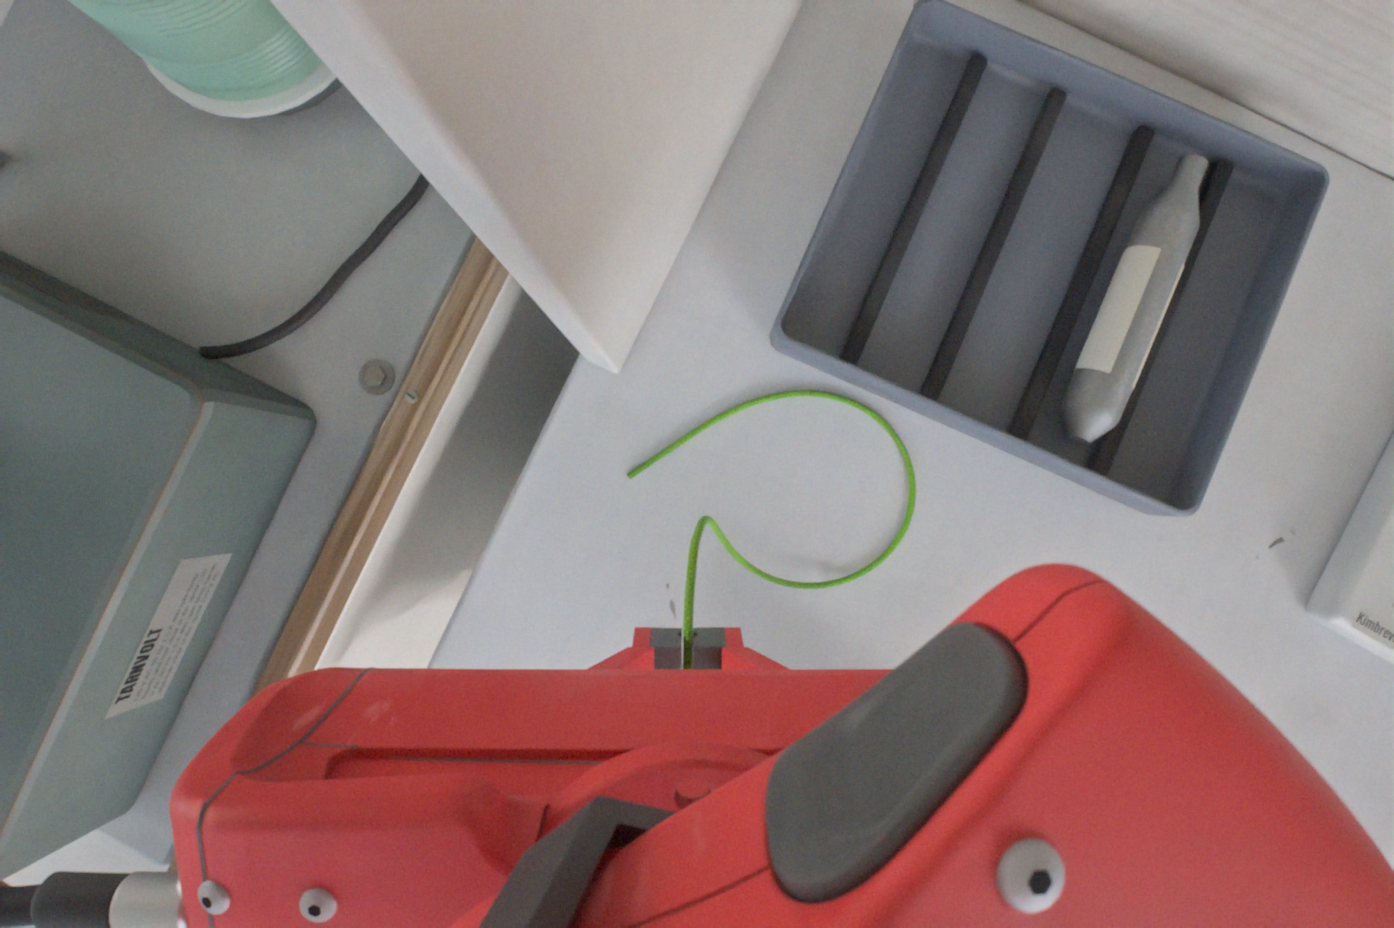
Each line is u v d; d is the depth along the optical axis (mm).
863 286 375
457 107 125
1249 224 373
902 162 377
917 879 66
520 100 145
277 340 367
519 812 139
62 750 294
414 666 596
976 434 362
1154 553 371
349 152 378
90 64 383
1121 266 359
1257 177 371
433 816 128
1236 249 373
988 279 367
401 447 356
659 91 226
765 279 380
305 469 372
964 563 373
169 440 285
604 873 88
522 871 90
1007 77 377
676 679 193
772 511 376
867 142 377
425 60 111
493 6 121
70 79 383
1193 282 372
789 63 384
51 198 380
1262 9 326
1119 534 372
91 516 284
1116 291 355
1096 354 352
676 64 229
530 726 172
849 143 382
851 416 377
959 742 72
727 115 336
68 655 283
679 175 302
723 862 81
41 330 288
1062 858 68
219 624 365
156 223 379
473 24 118
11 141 382
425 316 374
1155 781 70
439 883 130
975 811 67
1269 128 379
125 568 285
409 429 356
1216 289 372
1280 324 375
